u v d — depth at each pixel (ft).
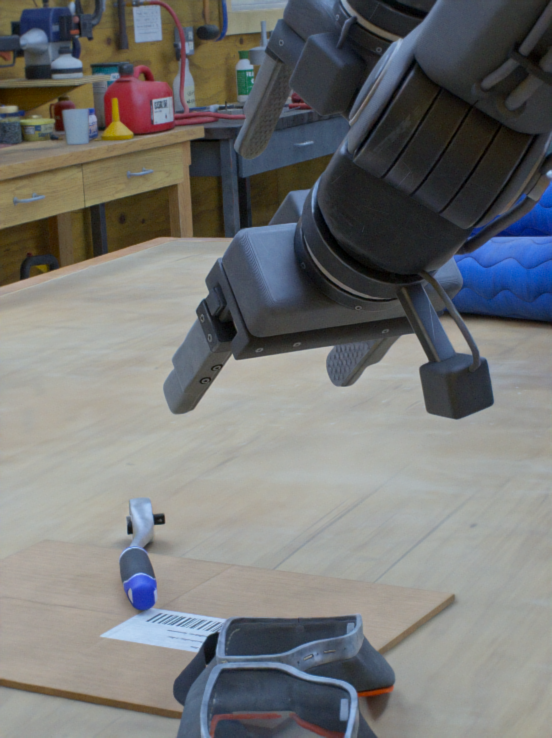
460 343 5.824
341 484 4.218
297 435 4.713
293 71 3.313
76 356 5.942
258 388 5.307
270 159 20.566
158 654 3.135
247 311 2.705
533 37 2.212
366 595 3.386
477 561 3.599
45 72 18.348
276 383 5.363
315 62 3.265
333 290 2.678
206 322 2.804
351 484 4.214
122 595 3.459
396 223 2.573
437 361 2.606
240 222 24.322
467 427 4.703
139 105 17.897
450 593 3.373
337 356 3.134
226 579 3.522
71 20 18.252
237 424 4.870
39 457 4.622
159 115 18.152
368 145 2.419
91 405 5.192
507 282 6.052
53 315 6.764
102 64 18.777
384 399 5.078
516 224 6.320
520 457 4.376
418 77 2.376
